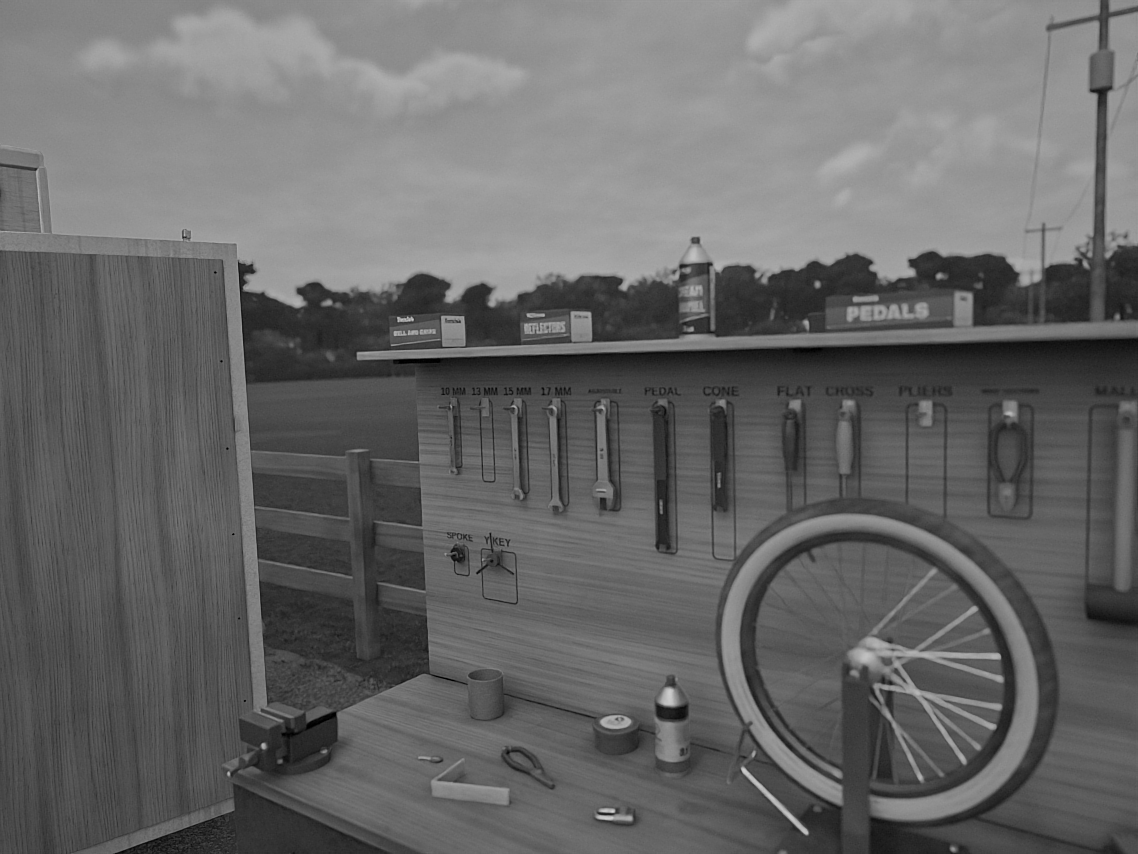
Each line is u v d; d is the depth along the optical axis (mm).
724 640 1451
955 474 1456
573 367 1891
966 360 1429
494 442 2043
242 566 2722
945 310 1310
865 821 1293
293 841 1673
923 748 1529
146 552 2540
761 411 1647
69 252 2379
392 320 2025
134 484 2510
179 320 2566
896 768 1560
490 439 2050
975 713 1473
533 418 1969
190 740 2646
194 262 2585
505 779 1677
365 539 4890
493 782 1667
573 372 1892
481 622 2122
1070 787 1398
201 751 2669
